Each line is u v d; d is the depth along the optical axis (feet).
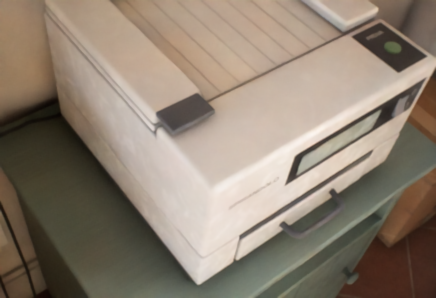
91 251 2.493
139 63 2.126
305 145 2.055
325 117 2.090
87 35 2.200
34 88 2.948
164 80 2.080
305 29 2.447
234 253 2.393
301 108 2.109
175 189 2.087
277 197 2.251
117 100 2.162
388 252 4.924
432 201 4.628
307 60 2.287
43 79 2.945
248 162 1.919
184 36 2.342
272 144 1.981
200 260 2.216
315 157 2.200
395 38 2.431
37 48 2.778
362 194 2.836
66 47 2.372
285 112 2.087
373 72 2.278
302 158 2.116
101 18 2.274
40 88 2.975
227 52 2.303
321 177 2.435
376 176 2.919
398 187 2.886
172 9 2.450
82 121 2.670
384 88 2.226
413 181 2.932
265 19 2.466
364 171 2.810
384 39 2.419
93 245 2.513
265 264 2.533
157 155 2.080
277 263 2.541
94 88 2.317
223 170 1.887
